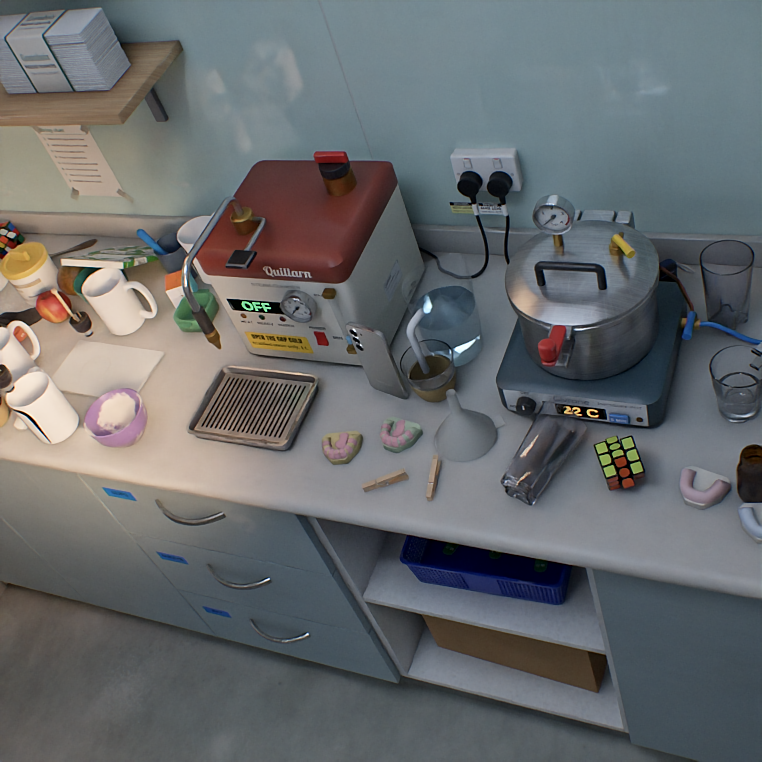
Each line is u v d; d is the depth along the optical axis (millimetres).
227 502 1693
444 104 1611
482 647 2031
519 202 1720
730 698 1587
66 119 1638
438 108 1622
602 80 1471
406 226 1731
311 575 1815
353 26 1555
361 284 1593
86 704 2459
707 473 1379
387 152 1739
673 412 1479
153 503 1817
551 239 1477
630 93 1471
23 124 1689
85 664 2540
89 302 1908
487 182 1677
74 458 1772
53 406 1755
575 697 1978
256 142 1837
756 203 1544
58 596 2714
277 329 1710
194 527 1837
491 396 1598
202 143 1892
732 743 1726
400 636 2057
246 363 1814
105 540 2072
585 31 1418
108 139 1982
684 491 1359
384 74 1607
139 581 2206
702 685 1586
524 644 1927
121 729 2385
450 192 1760
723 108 1435
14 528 2230
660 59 1410
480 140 1643
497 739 2117
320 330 1666
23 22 1660
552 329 1361
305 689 2321
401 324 1769
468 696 2198
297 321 1634
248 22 1624
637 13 1368
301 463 1615
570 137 1573
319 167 1599
